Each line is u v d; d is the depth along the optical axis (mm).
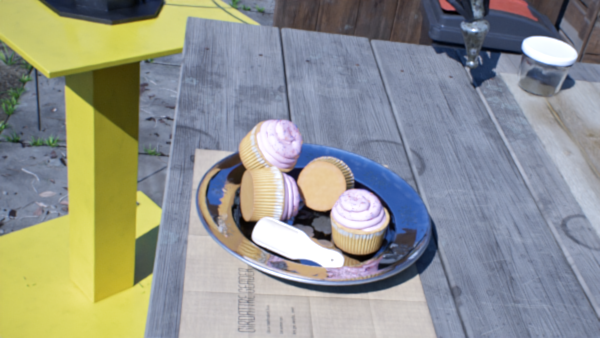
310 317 739
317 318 739
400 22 2625
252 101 1077
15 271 1816
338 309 755
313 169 848
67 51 1271
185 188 882
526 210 970
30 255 1867
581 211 991
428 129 1101
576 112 1226
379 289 790
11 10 1355
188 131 983
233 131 1002
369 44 1312
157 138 2405
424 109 1150
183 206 854
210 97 1065
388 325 749
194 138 972
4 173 2131
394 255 794
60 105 2461
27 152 2228
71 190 1678
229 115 1034
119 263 1765
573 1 2880
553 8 2912
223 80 1113
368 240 811
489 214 948
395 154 1027
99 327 1718
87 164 1589
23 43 1266
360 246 815
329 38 1303
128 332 1719
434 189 973
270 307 741
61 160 2217
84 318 1732
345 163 922
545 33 2411
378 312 761
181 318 709
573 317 816
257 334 709
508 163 1060
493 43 2394
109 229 1691
